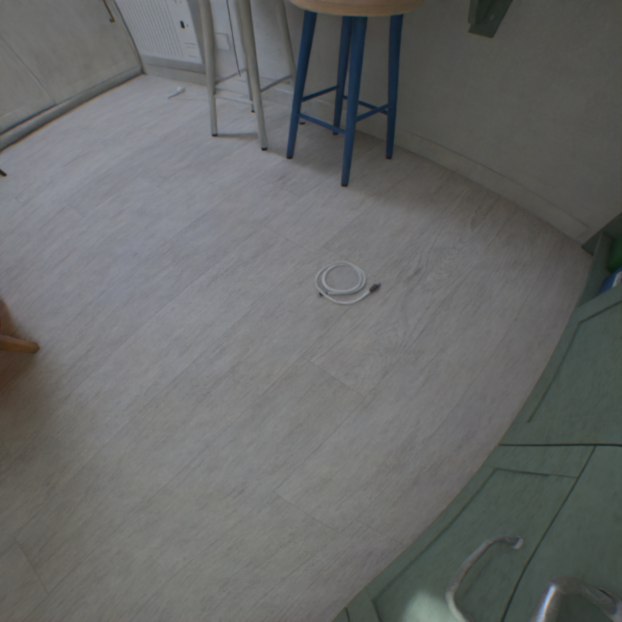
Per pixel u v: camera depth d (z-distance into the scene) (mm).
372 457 735
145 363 840
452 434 751
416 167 1144
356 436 758
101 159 1225
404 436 754
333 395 802
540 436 497
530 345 843
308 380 819
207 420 777
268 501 692
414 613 362
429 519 660
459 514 515
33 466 703
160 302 916
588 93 629
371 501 688
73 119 1436
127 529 645
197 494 697
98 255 995
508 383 800
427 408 782
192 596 575
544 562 278
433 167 1146
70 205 1108
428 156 1154
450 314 888
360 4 509
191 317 895
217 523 665
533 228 1024
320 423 773
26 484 679
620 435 322
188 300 918
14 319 900
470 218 1037
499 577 304
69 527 636
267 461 735
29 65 1206
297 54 1040
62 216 1084
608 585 232
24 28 1146
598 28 558
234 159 1171
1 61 1162
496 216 1043
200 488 704
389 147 1098
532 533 320
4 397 787
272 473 722
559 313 884
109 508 668
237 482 712
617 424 340
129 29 1269
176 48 1222
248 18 695
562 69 623
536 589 266
